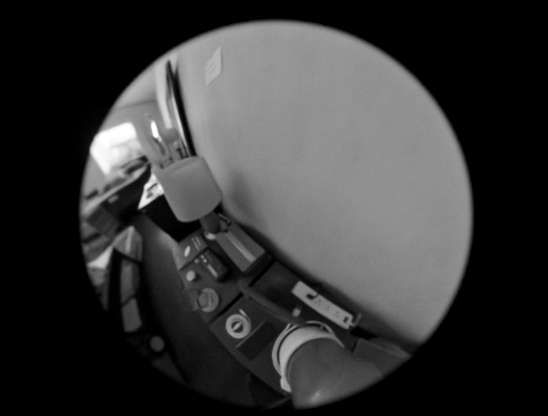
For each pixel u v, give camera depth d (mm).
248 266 339
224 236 419
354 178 124
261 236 532
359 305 300
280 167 206
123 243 641
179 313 463
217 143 304
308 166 165
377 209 120
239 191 401
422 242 75
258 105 136
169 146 329
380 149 78
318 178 167
